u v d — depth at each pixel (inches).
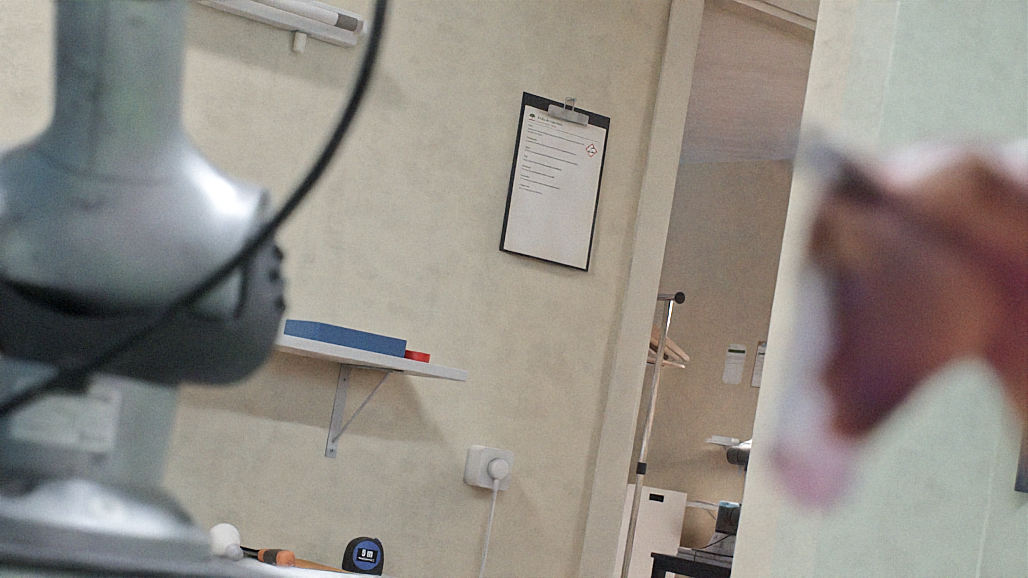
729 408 388.77
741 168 399.92
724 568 291.96
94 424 25.73
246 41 138.14
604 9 156.68
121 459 25.93
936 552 97.88
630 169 158.57
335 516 143.17
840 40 98.53
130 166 25.64
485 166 150.27
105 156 25.54
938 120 97.32
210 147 136.68
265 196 26.94
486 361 150.70
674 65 160.48
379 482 145.30
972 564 99.45
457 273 148.97
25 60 128.74
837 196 10.17
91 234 25.72
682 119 161.66
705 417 394.22
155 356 25.89
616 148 157.69
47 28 129.57
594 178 156.02
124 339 24.83
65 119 25.57
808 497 10.06
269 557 131.80
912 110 96.22
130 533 25.15
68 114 25.50
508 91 151.38
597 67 156.39
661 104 159.77
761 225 391.44
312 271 141.63
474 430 150.18
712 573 294.46
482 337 150.44
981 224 10.08
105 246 25.73
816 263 10.11
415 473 147.13
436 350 148.00
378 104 144.58
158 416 26.41
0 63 127.76
